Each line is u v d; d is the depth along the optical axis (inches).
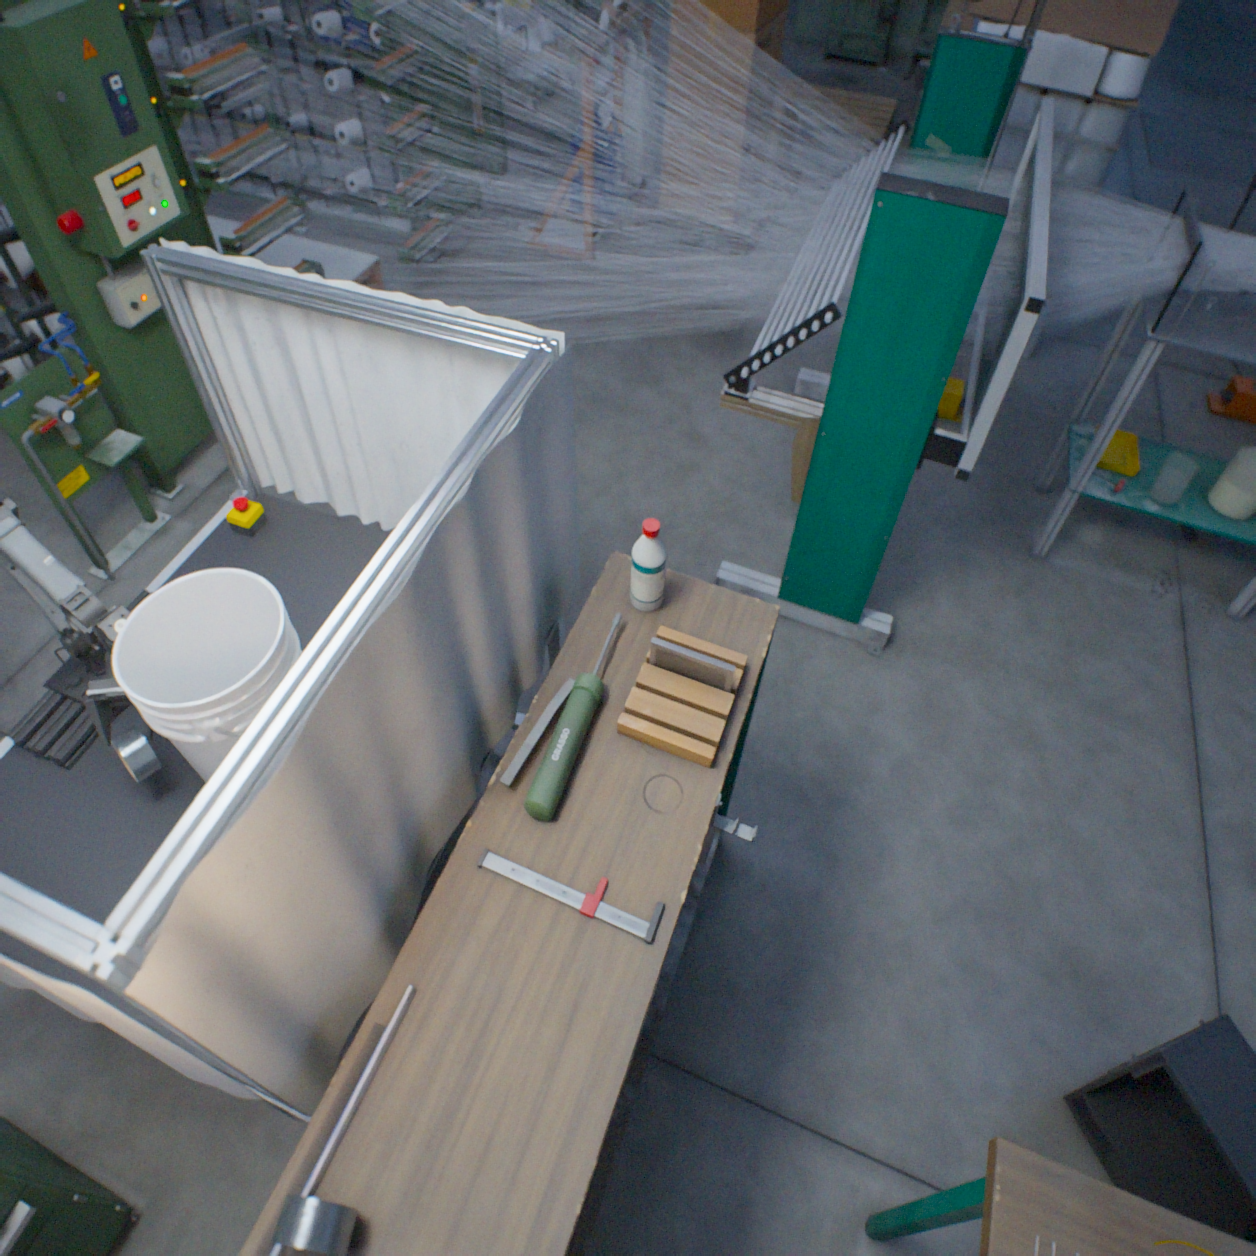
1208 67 303.82
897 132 119.50
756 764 102.60
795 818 98.01
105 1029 80.68
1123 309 179.09
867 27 272.51
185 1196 72.13
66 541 123.92
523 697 108.04
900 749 104.56
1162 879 94.10
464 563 49.52
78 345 111.96
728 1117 77.66
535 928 48.28
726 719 57.18
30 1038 79.84
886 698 109.60
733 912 90.51
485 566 53.01
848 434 92.53
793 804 99.19
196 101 106.45
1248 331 100.82
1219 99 278.83
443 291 174.25
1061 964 87.62
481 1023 44.82
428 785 53.63
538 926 48.36
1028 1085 79.96
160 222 105.88
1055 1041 82.62
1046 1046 82.30
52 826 60.06
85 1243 63.96
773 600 116.91
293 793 36.57
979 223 71.89
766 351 89.50
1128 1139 73.00
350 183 191.92
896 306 80.13
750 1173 74.76
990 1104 78.82
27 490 131.06
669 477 137.14
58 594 56.15
